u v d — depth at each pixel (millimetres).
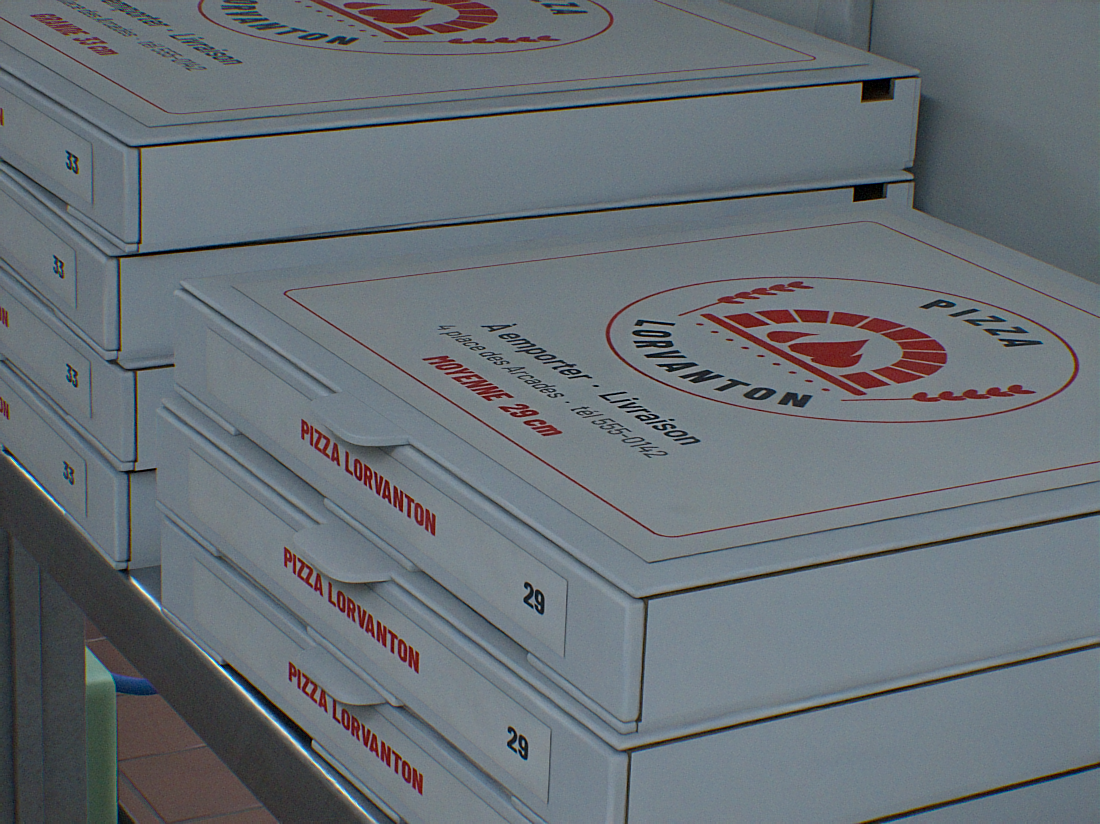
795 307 962
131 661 1036
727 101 1095
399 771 848
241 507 917
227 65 1092
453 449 818
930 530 773
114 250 993
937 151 1173
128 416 1007
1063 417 866
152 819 3884
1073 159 1097
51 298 1051
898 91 1134
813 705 762
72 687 2643
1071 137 1096
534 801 771
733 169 1106
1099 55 1075
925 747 788
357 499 857
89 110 1015
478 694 791
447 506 805
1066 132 1098
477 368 887
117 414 1009
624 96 1072
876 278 999
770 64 1133
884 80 1155
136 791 3963
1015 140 1127
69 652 2630
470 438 826
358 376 876
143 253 1002
